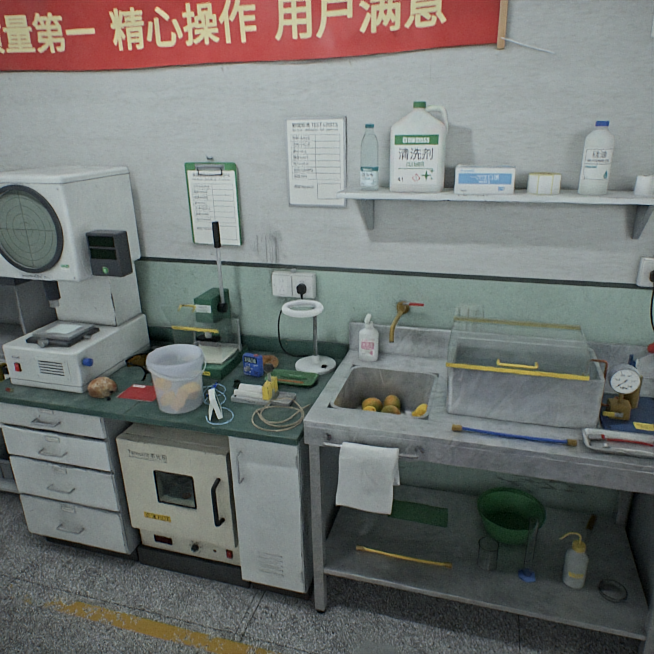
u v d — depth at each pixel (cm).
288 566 204.0
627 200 169.9
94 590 223.7
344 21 189.9
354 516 229.5
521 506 227.0
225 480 201.3
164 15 206.3
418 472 247.6
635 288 195.6
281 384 215.5
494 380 173.2
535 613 183.5
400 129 184.9
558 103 182.5
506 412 175.8
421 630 203.4
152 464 208.8
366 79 196.5
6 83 237.5
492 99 187.5
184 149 225.1
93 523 226.4
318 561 201.7
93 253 199.5
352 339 231.6
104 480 215.7
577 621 180.2
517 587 193.6
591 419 168.8
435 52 187.4
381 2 185.1
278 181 218.7
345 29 190.5
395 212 210.0
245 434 183.7
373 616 209.5
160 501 214.2
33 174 193.8
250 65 206.1
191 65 212.3
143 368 225.9
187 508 211.8
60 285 230.7
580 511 231.9
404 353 227.1
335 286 227.5
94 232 197.2
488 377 173.4
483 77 186.0
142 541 231.6
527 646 196.5
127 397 206.9
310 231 222.2
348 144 206.1
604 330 203.6
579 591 191.4
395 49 189.1
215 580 226.6
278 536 200.2
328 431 178.8
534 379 169.5
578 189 180.7
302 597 217.2
